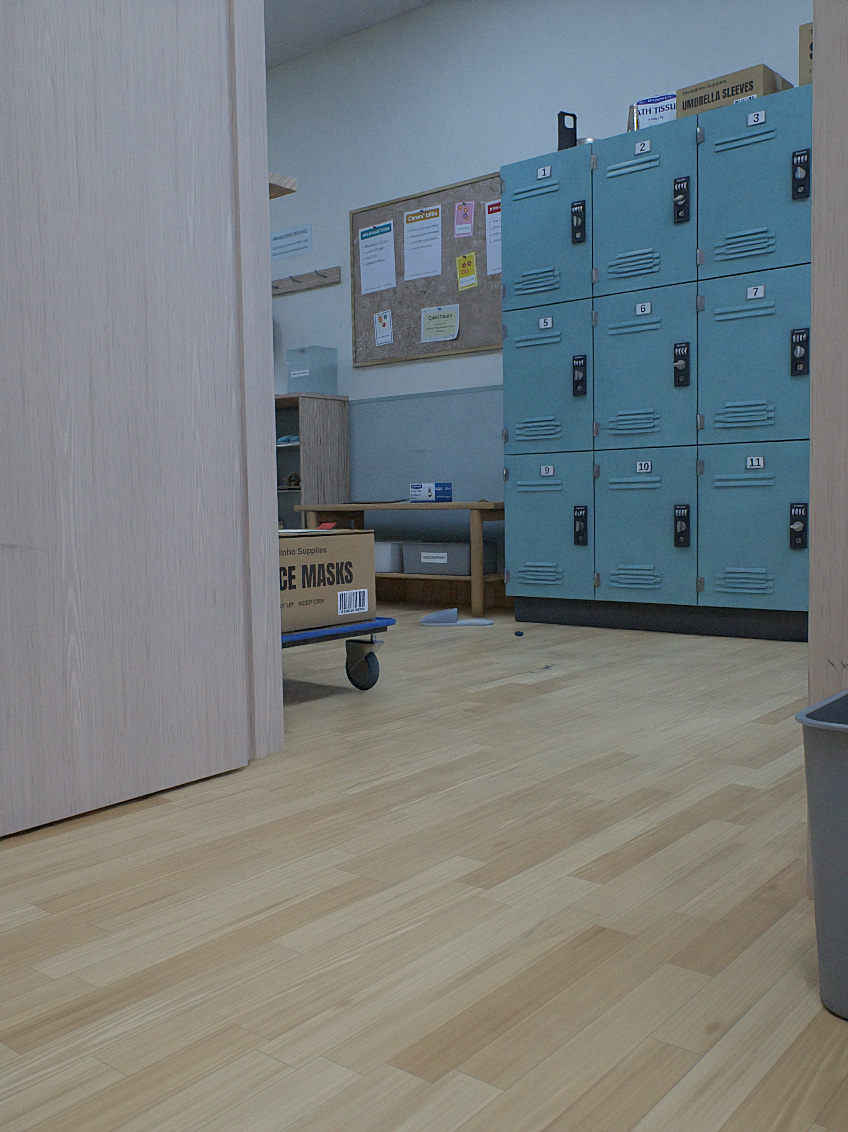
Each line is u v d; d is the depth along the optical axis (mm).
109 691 1528
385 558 4322
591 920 1104
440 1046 854
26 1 1392
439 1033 875
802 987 945
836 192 1083
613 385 3464
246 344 1777
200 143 1637
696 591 3323
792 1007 908
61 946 1062
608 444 3490
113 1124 754
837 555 1106
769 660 2825
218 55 1662
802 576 3103
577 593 3605
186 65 1611
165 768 1615
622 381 3442
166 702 1613
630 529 3458
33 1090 800
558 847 1337
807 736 881
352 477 4871
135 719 1567
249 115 1783
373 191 4676
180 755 1638
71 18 1448
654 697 2330
